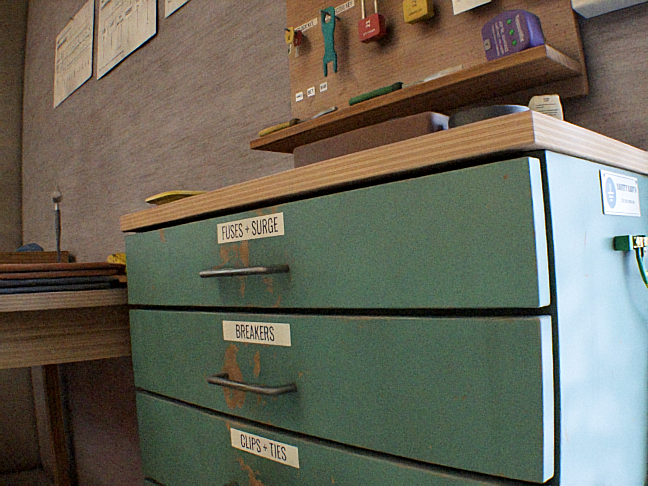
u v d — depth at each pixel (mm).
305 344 510
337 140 514
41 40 2229
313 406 504
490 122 369
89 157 1758
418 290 419
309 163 542
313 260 502
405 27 802
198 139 1255
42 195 2149
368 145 489
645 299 484
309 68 953
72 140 1880
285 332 530
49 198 2076
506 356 365
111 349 825
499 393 368
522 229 357
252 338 568
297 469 521
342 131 841
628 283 454
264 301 554
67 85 1924
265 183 546
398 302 432
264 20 1081
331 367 486
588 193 407
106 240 1652
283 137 861
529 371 353
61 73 1983
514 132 357
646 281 449
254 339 566
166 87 1371
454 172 395
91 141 1746
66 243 1929
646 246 456
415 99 695
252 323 568
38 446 2338
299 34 947
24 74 2422
